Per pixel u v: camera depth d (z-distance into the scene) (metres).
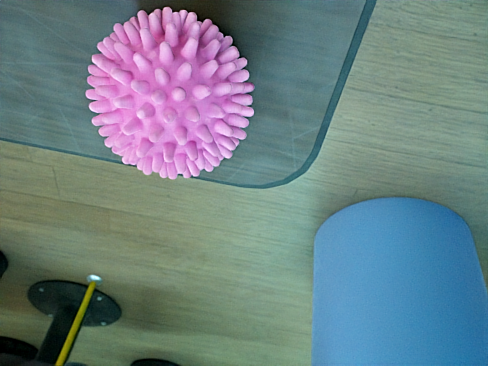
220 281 1.730
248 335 2.038
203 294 1.817
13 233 1.646
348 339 1.077
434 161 1.172
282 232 1.463
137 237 1.580
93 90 0.174
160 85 0.158
